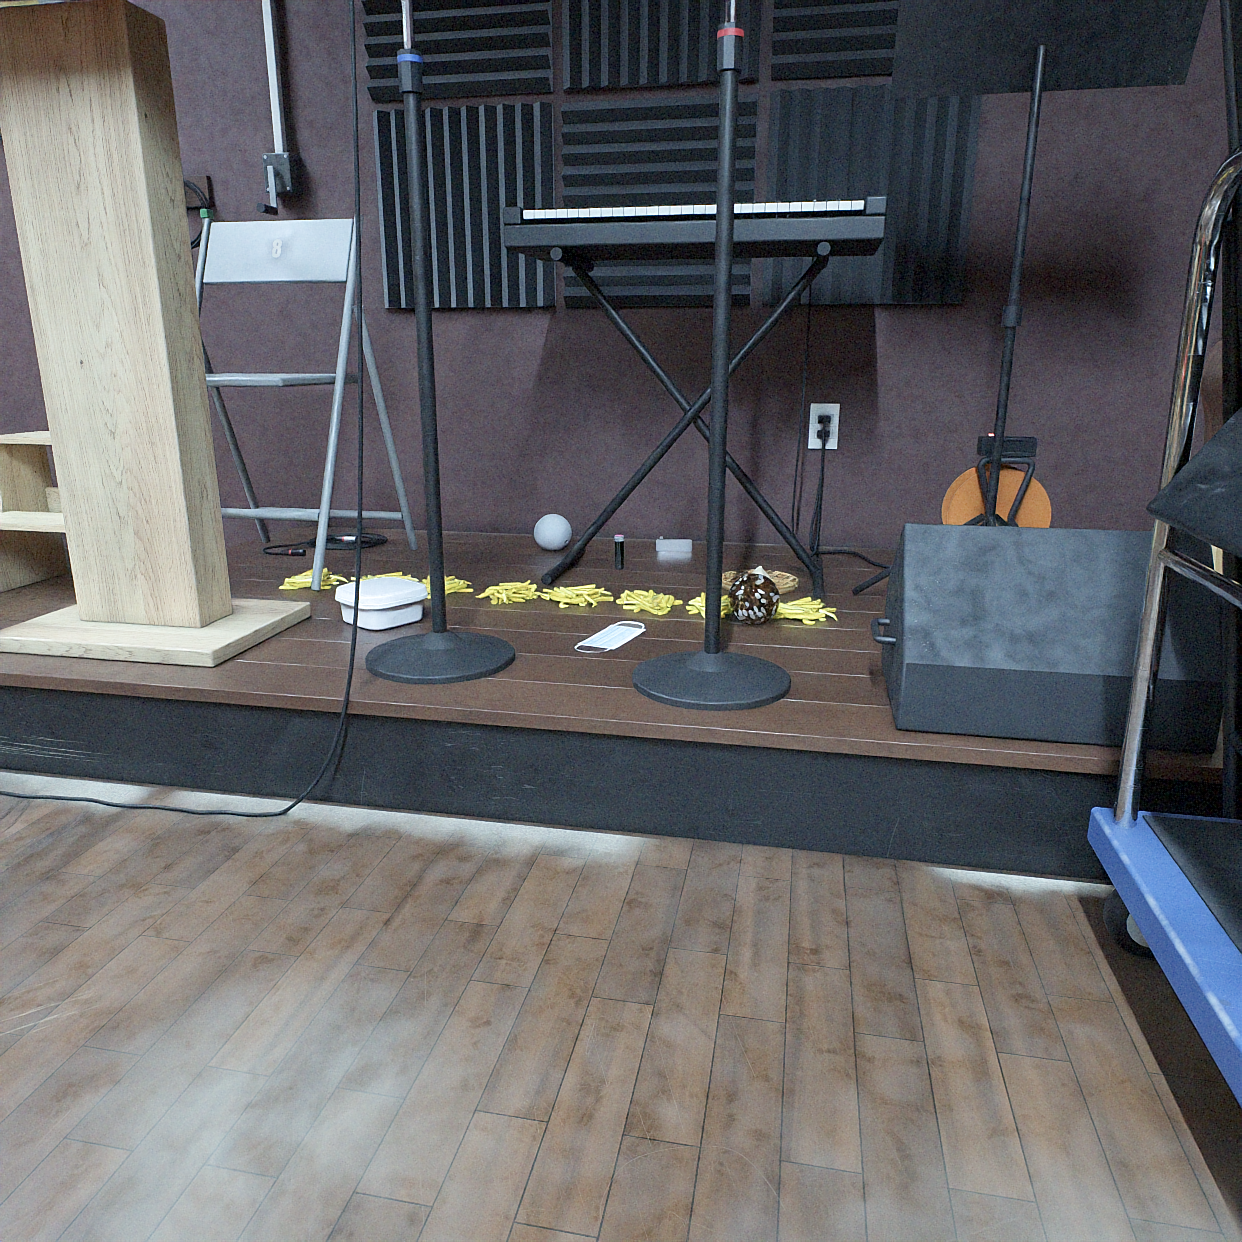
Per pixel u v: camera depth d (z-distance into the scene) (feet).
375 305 8.517
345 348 6.711
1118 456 7.620
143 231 4.809
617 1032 3.154
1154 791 3.930
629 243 6.162
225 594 5.596
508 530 8.839
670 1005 3.286
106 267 4.903
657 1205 2.512
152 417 5.082
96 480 5.256
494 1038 3.125
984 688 4.049
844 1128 2.764
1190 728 3.921
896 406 7.857
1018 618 4.083
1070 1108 2.839
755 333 6.551
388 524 9.068
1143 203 7.117
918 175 7.276
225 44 8.164
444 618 5.073
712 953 3.573
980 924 3.759
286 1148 2.690
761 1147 2.697
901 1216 2.481
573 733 4.398
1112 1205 2.515
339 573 7.189
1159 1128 2.766
